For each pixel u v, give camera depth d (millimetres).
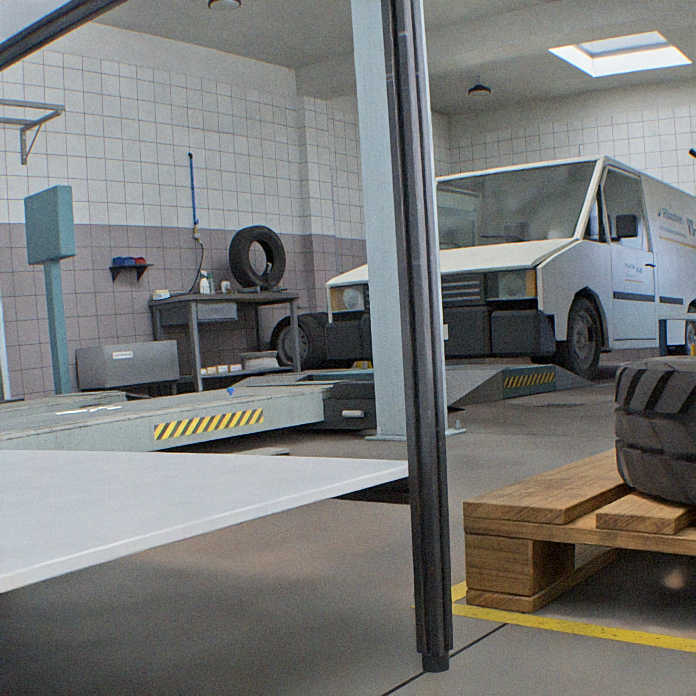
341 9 6822
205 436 2901
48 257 5032
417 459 895
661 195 7178
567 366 5858
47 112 6373
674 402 982
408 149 804
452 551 1475
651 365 1049
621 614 1100
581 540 1055
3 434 2301
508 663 962
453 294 5647
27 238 5128
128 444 2649
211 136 7808
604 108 9607
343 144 9331
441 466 900
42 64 6236
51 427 2418
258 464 981
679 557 1353
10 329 6481
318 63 8333
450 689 902
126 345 6861
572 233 7349
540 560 1126
